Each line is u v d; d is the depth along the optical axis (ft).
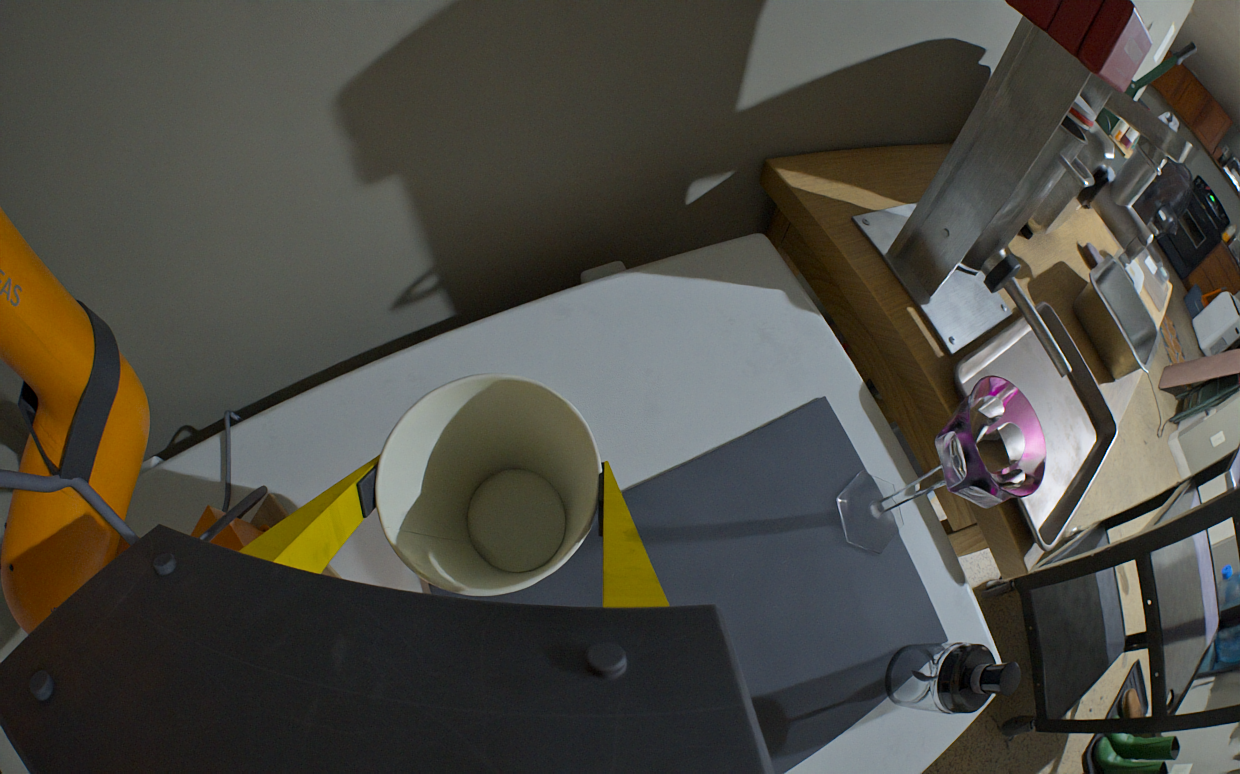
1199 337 7.316
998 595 3.661
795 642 1.122
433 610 0.215
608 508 0.480
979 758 2.959
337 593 0.209
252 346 1.403
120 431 0.377
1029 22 0.738
